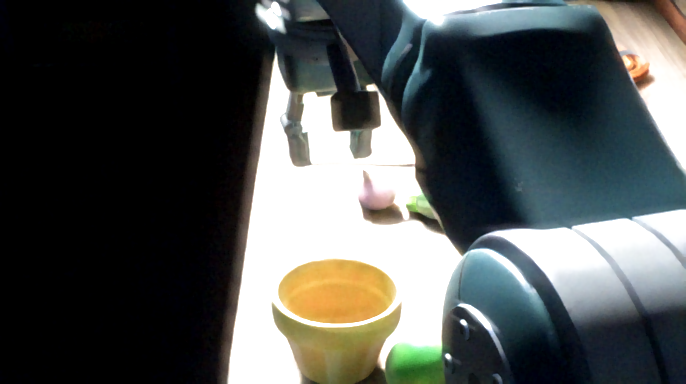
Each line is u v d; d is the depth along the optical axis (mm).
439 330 879
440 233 1012
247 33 3484
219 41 3422
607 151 288
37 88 3099
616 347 229
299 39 565
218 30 3509
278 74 1342
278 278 799
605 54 312
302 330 756
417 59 333
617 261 246
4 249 2332
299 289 827
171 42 2578
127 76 3174
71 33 2659
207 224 2433
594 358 227
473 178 303
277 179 1103
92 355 2008
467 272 273
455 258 975
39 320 2103
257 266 961
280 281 799
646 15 1551
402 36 338
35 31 2808
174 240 2372
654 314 235
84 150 2751
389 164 1129
